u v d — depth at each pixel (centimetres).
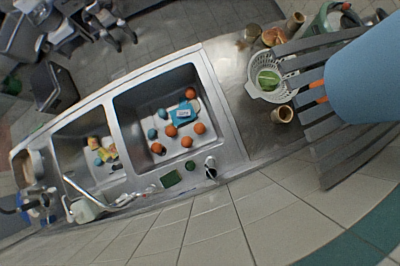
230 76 79.5
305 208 28.0
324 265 14.2
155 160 107.8
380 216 15.2
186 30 173.8
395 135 28.1
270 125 78.4
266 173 59.2
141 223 54.3
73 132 95.0
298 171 47.1
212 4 175.6
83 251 39.4
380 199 18.0
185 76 95.7
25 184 73.9
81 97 170.5
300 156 59.4
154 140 108.8
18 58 131.0
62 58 173.4
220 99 79.0
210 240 31.2
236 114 78.6
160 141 108.8
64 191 77.5
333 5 52.8
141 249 35.1
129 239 42.7
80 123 88.4
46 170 78.0
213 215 42.9
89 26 158.2
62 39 139.8
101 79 171.4
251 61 68.1
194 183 77.9
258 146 77.9
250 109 78.7
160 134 109.0
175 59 80.6
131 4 145.6
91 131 108.4
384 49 13.7
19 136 168.4
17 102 143.0
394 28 11.6
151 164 102.0
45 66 129.8
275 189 42.9
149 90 93.2
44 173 77.9
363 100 20.1
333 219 21.1
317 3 112.3
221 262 23.2
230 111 78.7
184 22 174.3
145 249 34.7
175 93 110.0
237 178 67.4
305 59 28.9
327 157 28.5
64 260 34.0
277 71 76.8
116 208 55.5
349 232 16.8
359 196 21.9
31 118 169.6
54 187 75.9
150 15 175.2
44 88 128.5
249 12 175.0
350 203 21.9
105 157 100.8
